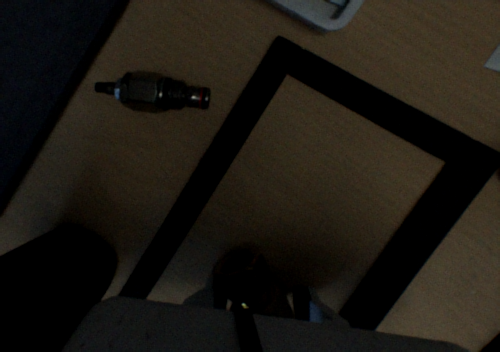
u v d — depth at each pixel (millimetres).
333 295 199
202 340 136
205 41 211
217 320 149
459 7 182
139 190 223
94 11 201
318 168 199
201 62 212
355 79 185
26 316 135
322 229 199
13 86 215
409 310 191
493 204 181
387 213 192
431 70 185
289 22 200
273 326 144
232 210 210
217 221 212
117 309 159
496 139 180
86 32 202
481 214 182
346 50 194
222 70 209
